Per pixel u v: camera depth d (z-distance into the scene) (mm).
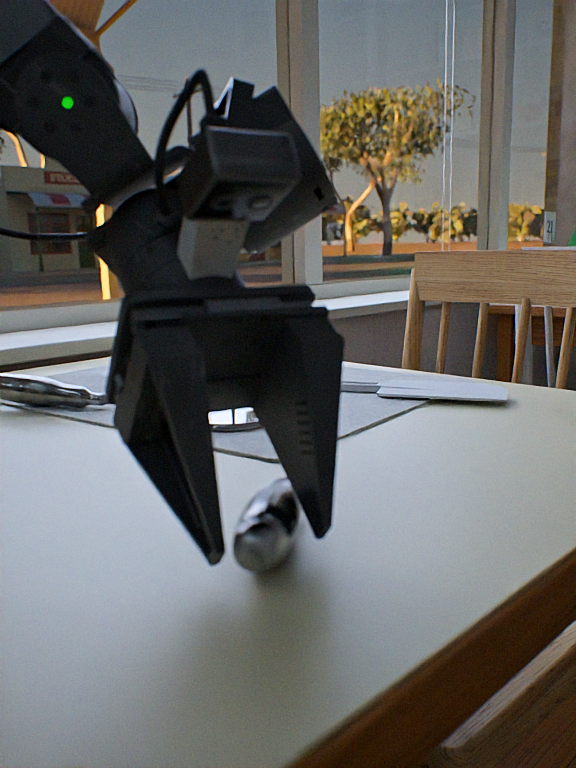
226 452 523
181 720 229
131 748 216
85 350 990
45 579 329
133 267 376
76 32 363
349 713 230
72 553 356
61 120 366
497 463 482
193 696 241
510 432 558
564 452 503
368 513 399
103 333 1045
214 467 314
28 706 237
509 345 1705
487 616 290
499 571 325
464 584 314
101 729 225
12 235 483
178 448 308
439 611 292
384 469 475
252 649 268
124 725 227
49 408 671
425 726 256
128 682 249
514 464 479
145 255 373
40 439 572
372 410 632
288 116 380
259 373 380
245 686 245
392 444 533
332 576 325
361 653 263
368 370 829
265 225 389
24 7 359
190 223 343
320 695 239
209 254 350
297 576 325
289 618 289
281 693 241
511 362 1718
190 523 328
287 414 359
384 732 237
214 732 223
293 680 248
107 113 366
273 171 307
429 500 417
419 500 417
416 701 249
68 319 1161
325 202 396
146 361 305
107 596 311
